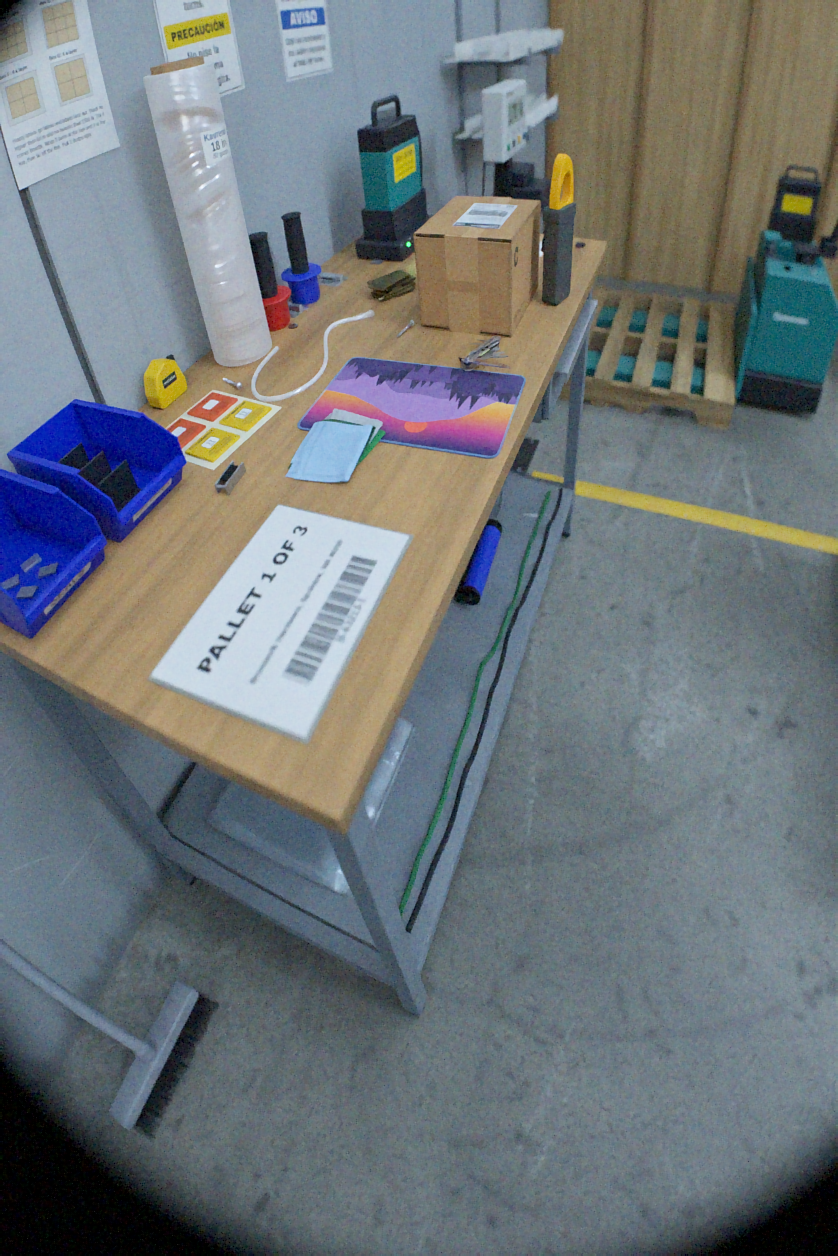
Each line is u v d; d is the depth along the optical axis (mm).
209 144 911
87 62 813
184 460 861
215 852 1203
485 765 1332
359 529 787
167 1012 1063
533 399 1007
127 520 777
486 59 1919
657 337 2913
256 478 889
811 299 2301
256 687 620
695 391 2675
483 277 1118
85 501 776
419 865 1176
